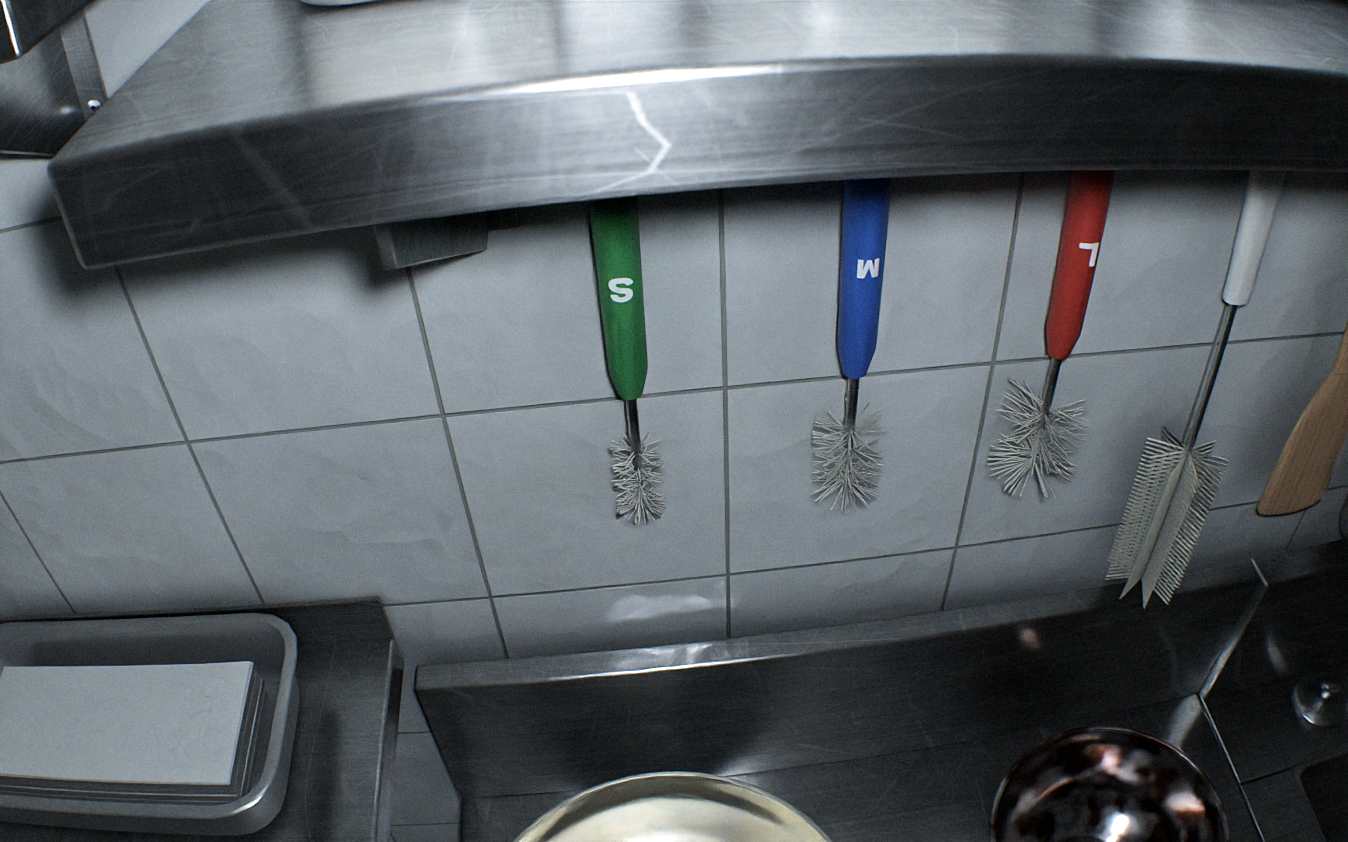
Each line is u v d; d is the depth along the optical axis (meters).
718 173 0.213
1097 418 0.572
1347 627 0.705
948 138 0.211
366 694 0.606
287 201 0.207
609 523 0.591
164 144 0.195
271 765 0.510
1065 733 0.650
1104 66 0.201
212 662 0.582
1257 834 0.637
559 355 0.510
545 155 0.207
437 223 0.319
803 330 0.513
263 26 0.253
